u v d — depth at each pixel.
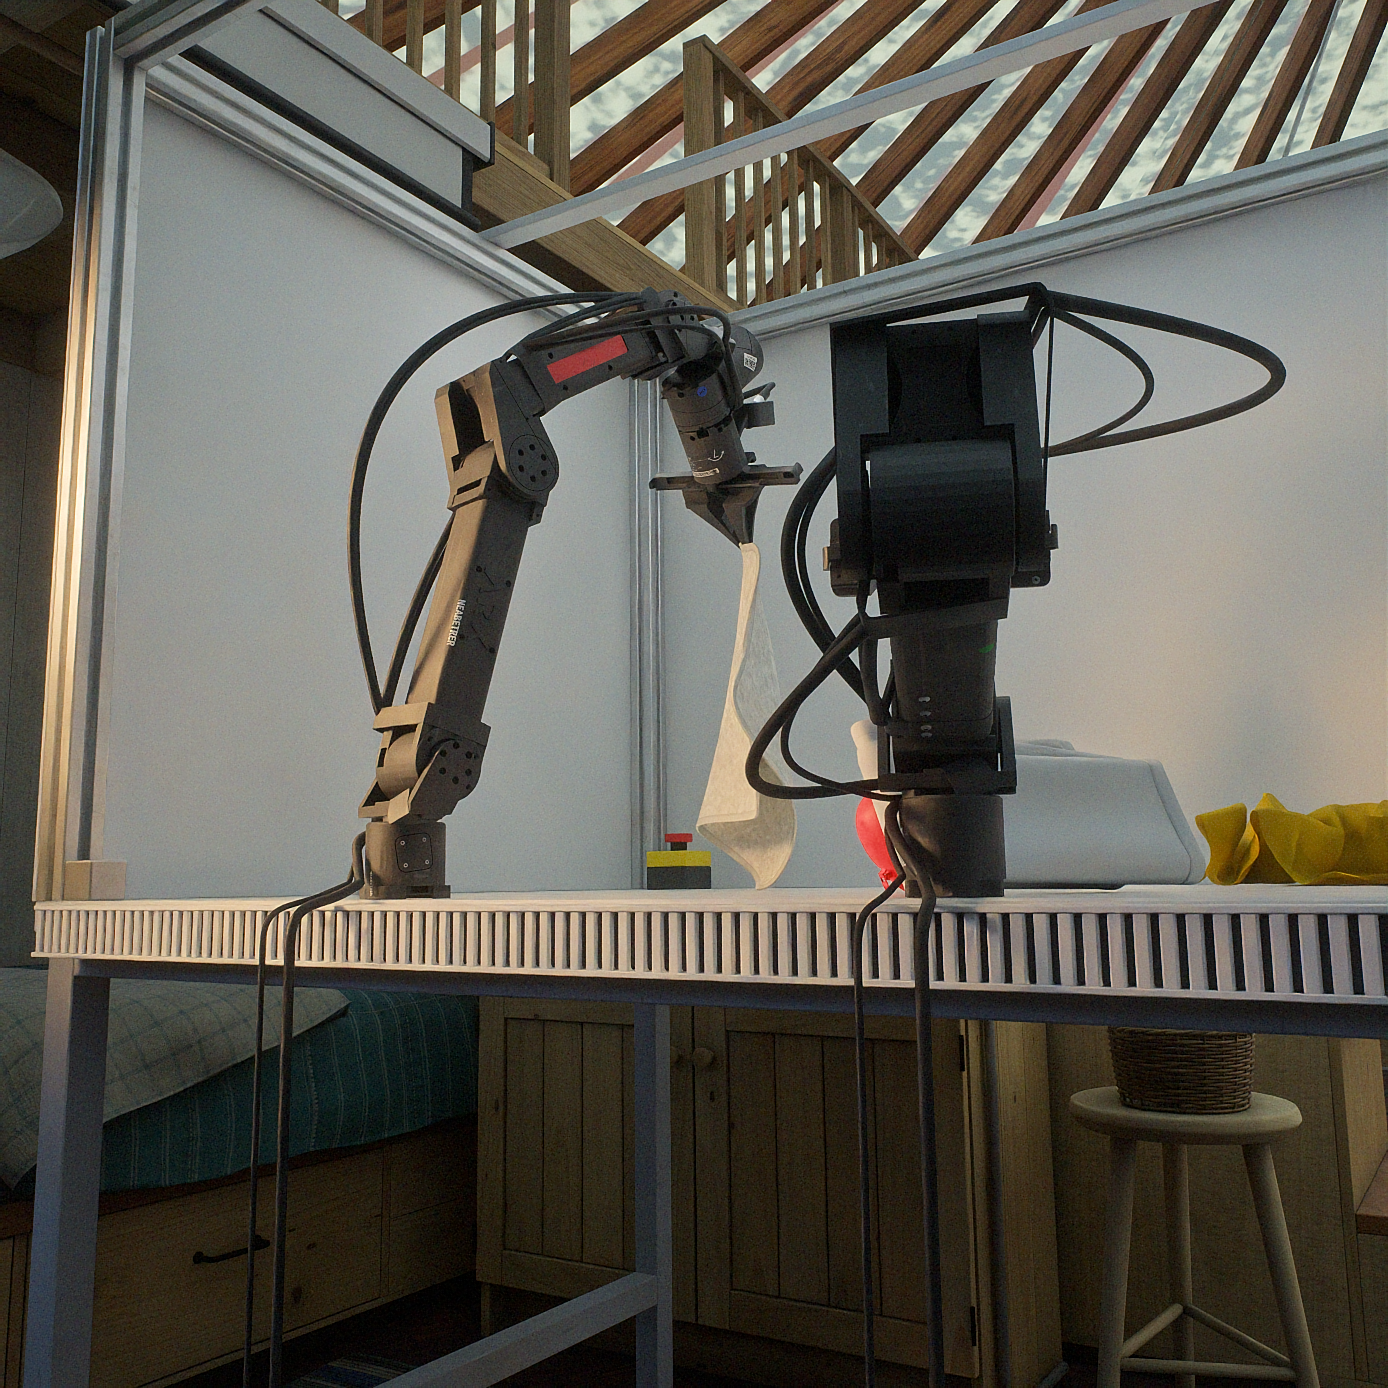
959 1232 1.834
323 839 1.493
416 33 2.607
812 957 0.741
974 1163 1.855
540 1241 2.218
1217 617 1.611
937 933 0.703
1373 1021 0.620
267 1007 2.095
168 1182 1.914
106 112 1.297
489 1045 2.318
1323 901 0.628
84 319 1.281
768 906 0.755
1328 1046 1.968
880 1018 1.934
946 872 0.750
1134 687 1.655
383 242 1.663
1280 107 4.596
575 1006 2.229
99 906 1.097
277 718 1.454
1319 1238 1.944
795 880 1.882
